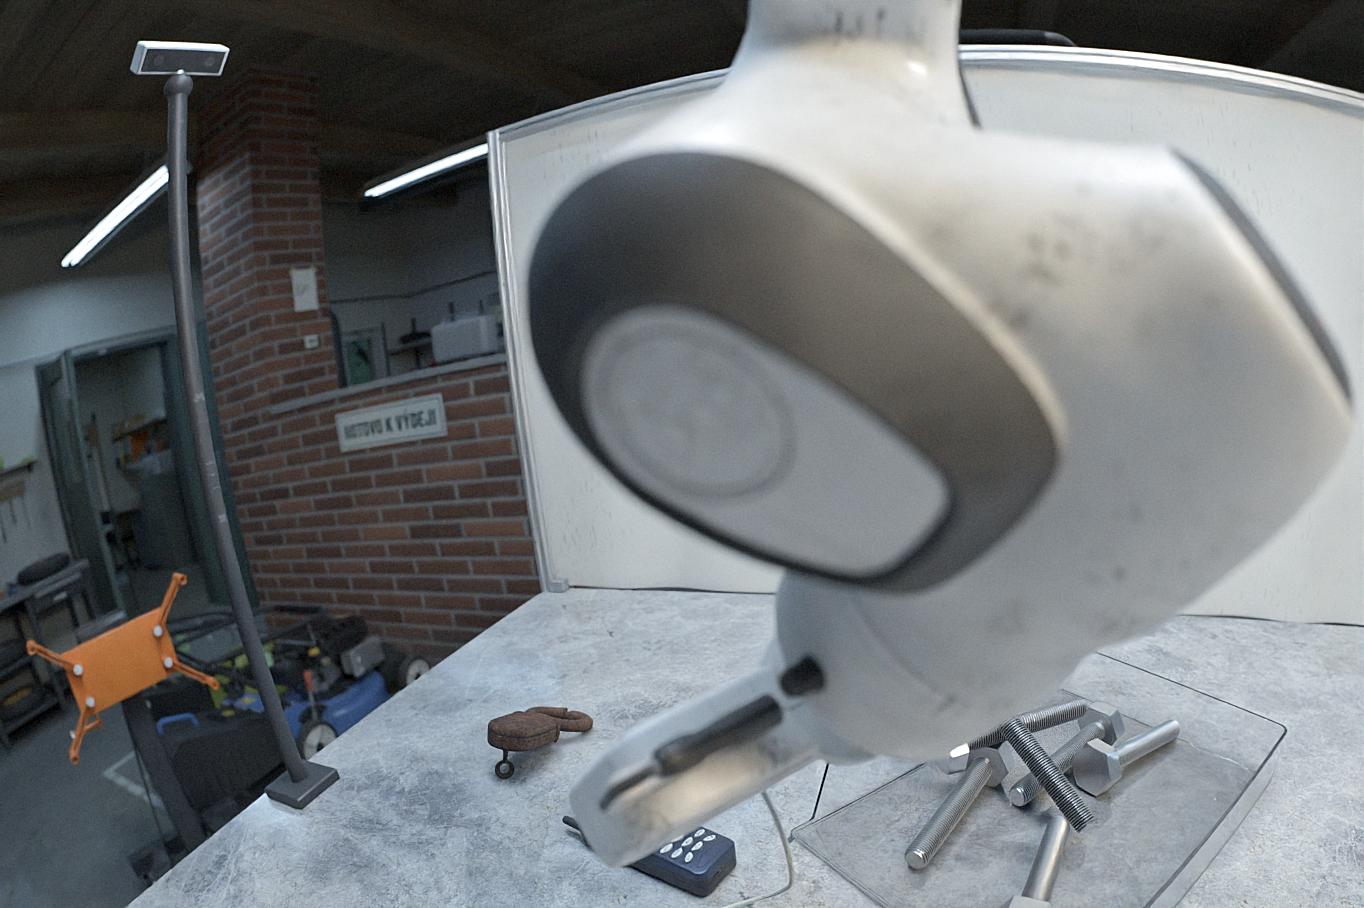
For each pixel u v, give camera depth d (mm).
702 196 103
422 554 2769
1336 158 509
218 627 2323
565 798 597
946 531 128
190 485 4164
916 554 136
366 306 5630
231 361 2750
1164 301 97
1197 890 406
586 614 989
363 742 703
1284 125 520
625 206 108
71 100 1555
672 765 214
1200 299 93
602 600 1035
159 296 3599
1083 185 99
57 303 2818
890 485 125
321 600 3104
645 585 1067
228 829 557
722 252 104
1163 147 101
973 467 117
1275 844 424
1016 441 116
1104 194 98
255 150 2287
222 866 506
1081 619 149
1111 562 134
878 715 207
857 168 104
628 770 219
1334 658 657
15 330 2567
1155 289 97
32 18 925
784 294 105
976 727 203
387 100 3120
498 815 578
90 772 2367
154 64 322
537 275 127
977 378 111
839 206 103
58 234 2659
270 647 2932
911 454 118
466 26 2451
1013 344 112
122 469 6550
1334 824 423
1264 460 105
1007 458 117
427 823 570
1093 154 103
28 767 2397
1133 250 97
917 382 110
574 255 116
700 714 243
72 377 2729
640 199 106
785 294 105
